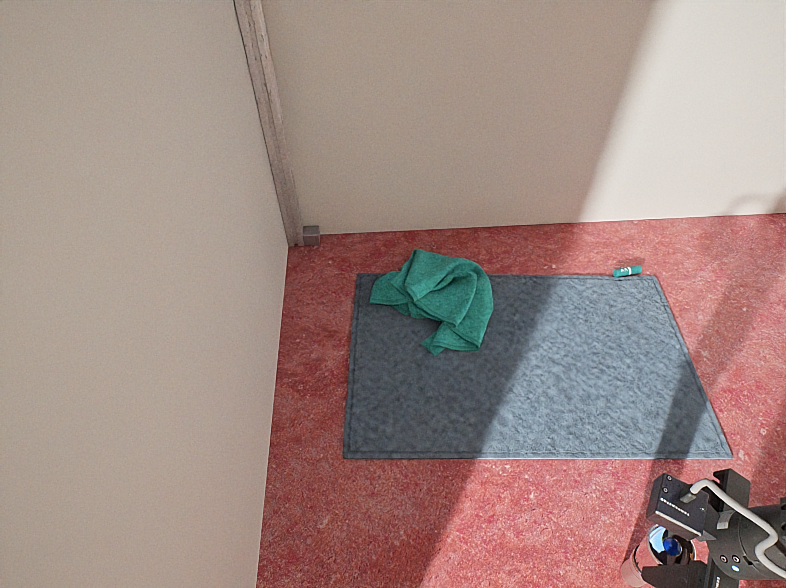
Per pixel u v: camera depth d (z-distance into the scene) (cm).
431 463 72.9
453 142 88.2
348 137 86.3
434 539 66.5
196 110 50.0
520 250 99.3
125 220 34.4
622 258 97.8
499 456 73.0
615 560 64.8
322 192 94.5
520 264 97.0
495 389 79.8
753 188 100.2
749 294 92.1
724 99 85.2
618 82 81.8
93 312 30.0
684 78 81.9
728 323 88.1
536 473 71.9
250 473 63.3
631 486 70.7
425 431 75.5
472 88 81.0
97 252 30.7
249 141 71.8
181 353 43.0
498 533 66.9
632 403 78.2
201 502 45.9
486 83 80.5
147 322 37.0
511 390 79.7
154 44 40.7
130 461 33.4
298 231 97.3
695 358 83.7
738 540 45.5
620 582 63.3
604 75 80.7
